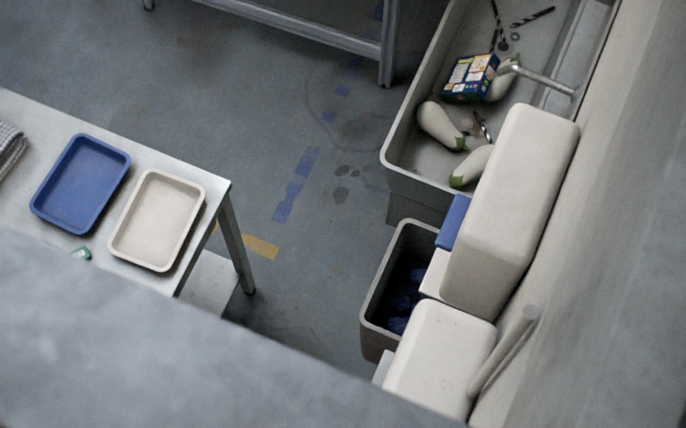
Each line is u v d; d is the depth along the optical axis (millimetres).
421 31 3419
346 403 538
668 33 918
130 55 3378
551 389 721
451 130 2447
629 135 894
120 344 549
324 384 541
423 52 3389
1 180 2248
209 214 2228
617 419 555
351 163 3238
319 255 3123
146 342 549
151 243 2199
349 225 3160
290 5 3453
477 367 1480
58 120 2311
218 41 3400
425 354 1485
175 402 537
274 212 3174
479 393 1485
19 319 553
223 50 3387
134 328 552
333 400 538
